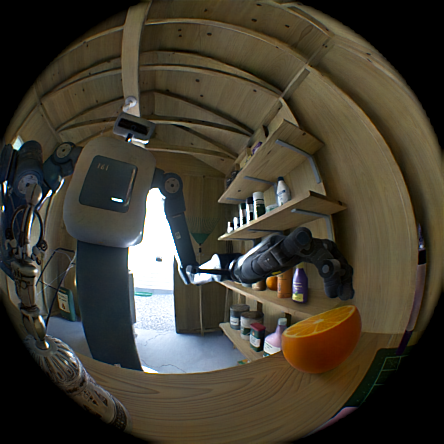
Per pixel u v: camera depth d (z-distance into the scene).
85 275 0.398
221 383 0.086
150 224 3.773
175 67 0.597
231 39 0.492
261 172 0.874
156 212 3.909
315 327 0.097
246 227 0.787
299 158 0.700
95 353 0.277
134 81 0.603
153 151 2.019
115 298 0.465
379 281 0.288
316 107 0.591
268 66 0.666
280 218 0.616
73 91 0.453
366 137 0.338
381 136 0.253
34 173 0.075
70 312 0.827
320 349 0.066
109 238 0.381
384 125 0.212
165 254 3.700
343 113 0.420
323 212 0.525
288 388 0.060
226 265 0.338
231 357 0.957
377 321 0.219
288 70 0.625
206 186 2.133
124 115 0.434
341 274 0.115
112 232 0.374
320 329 0.084
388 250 0.276
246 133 1.377
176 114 1.527
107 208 0.354
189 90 1.147
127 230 0.406
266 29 0.303
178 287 1.654
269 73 0.728
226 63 0.742
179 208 0.629
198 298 1.688
